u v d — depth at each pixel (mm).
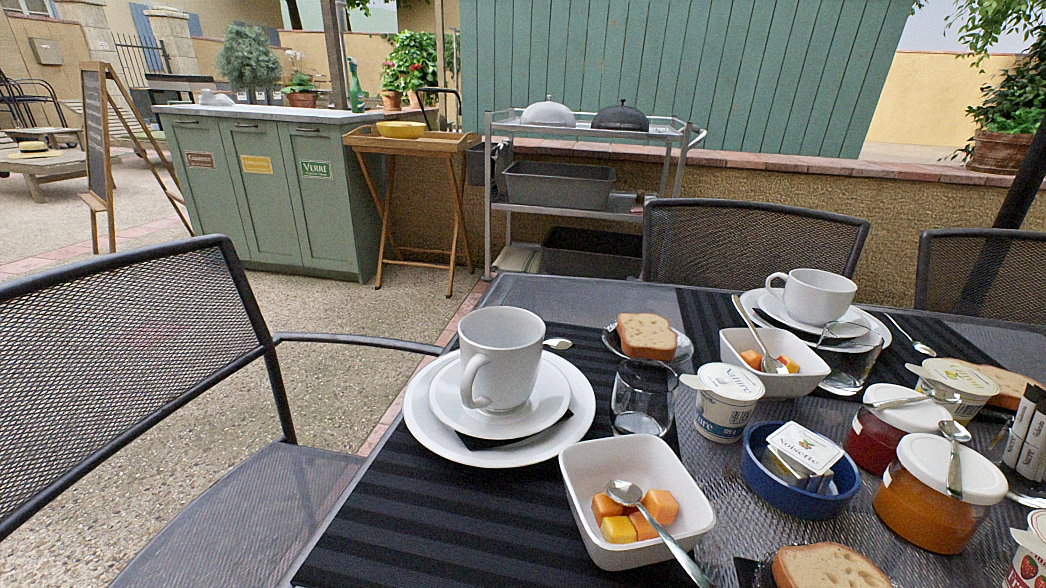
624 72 2810
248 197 2415
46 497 535
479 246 2796
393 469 425
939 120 9317
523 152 2486
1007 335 734
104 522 1156
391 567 340
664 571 346
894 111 9389
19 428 534
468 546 358
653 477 397
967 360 653
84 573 1038
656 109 2867
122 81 7255
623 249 2486
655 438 396
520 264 2365
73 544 1100
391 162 2490
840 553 333
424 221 2786
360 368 1814
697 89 2780
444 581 332
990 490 338
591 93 2894
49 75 6352
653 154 2374
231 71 5696
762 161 2299
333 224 2393
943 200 2242
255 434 1459
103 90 2234
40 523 1146
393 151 2138
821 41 2570
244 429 1477
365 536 362
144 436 1430
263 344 797
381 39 10553
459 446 436
